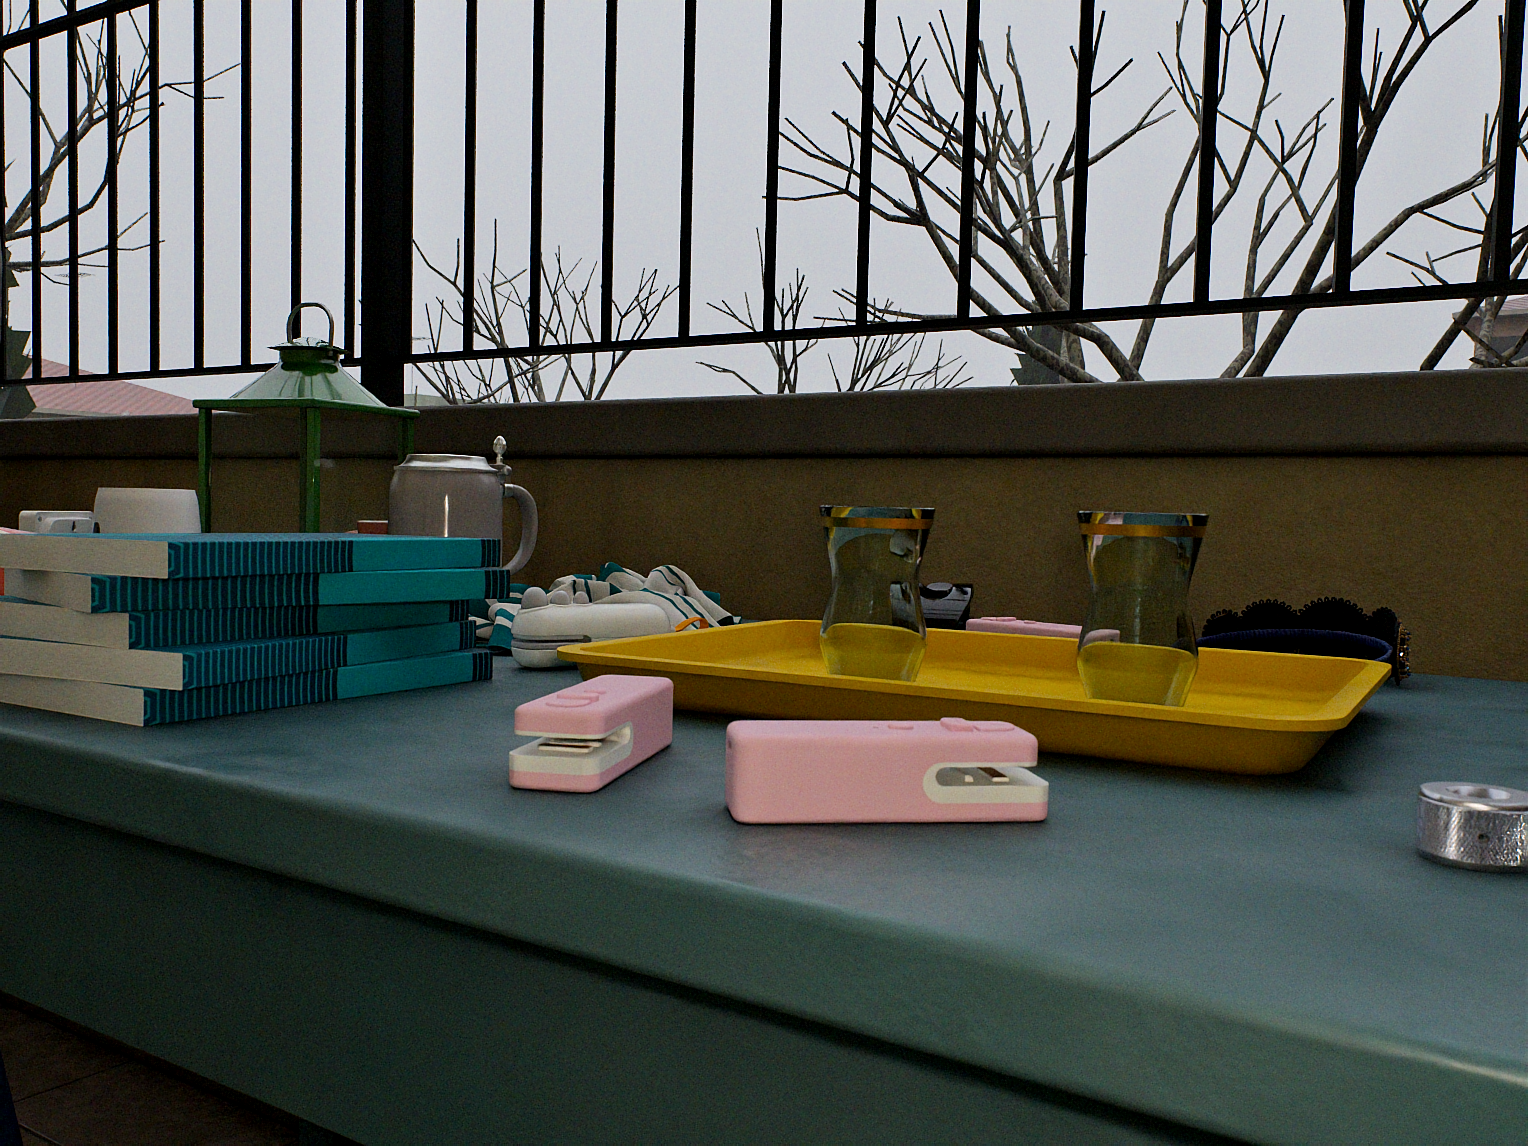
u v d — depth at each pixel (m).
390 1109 0.461
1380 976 0.278
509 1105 0.429
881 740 0.400
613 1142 0.404
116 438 1.902
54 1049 1.983
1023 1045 0.288
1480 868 0.365
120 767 0.481
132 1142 1.704
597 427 1.398
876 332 1.337
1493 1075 0.238
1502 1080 0.237
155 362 2.047
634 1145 0.400
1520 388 0.927
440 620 0.706
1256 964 0.283
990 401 1.148
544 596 0.760
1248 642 0.875
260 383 1.115
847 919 0.313
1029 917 0.312
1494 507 0.955
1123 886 0.340
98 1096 1.832
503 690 0.670
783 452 1.271
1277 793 0.463
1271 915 0.319
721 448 1.310
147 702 0.542
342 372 1.144
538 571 1.478
